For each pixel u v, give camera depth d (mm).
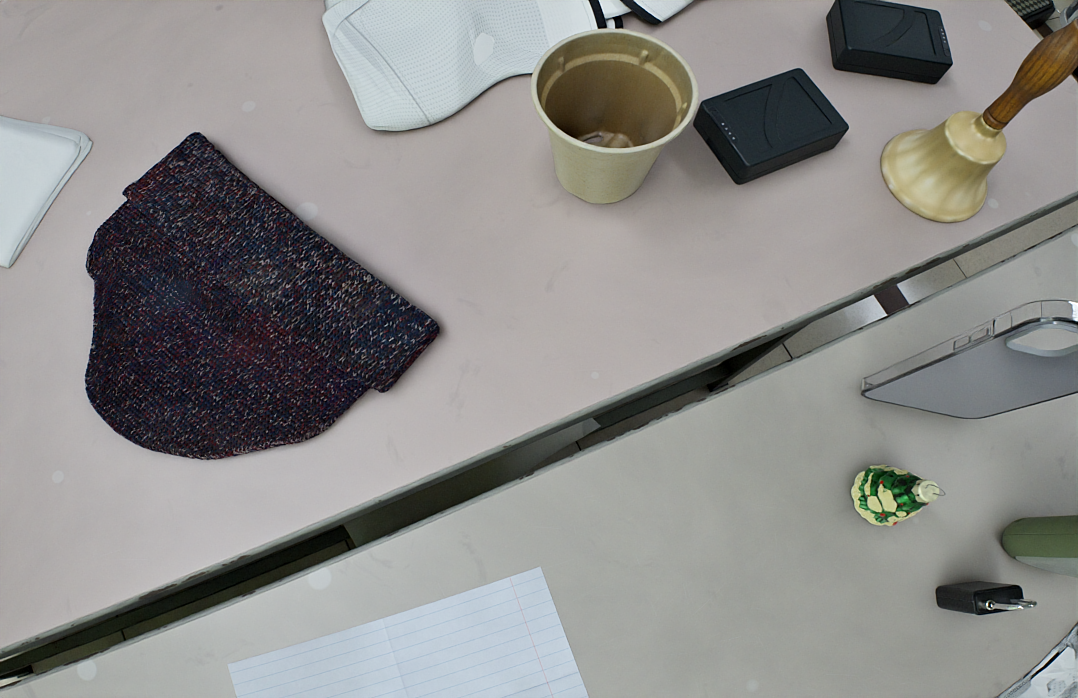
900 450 362
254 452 363
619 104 398
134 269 382
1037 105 440
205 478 358
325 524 353
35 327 386
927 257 400
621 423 1253
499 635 333
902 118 433
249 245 375
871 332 384
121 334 372
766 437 365
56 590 337
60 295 393
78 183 419
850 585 339
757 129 400
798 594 338
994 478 356
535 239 403
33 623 331
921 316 387
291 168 420
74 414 369
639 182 396
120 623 1006
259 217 382
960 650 327
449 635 333
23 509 351
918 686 322
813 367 377
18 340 384
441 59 420
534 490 356
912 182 402
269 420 357
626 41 354
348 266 372
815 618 334
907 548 345
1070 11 1408
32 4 478
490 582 341
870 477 333
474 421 368
